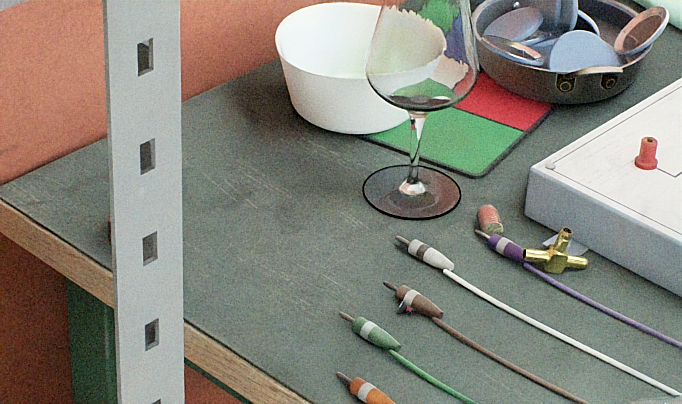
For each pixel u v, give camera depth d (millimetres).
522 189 1362
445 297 1237
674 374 1175
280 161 1380
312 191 1346
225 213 1315
